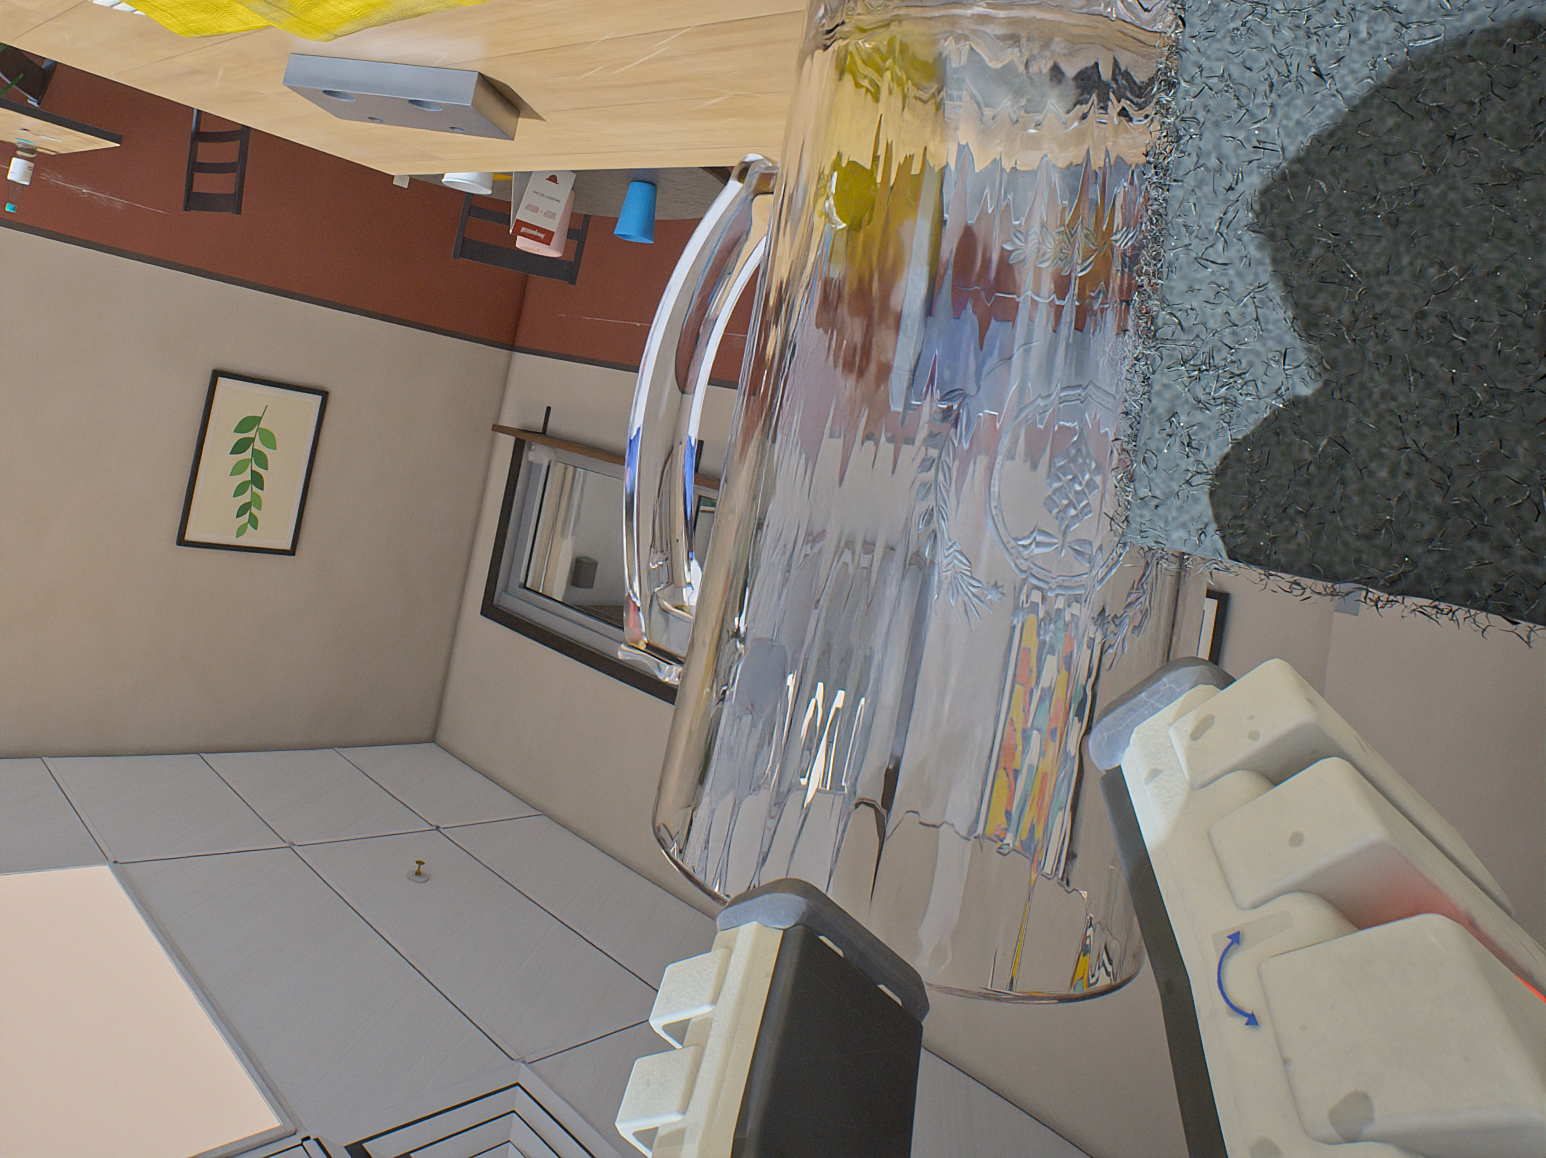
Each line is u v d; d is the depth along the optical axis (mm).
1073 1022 2503
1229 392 109
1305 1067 53
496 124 325
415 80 312
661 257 4315
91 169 3579
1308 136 110
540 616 4362
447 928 2983
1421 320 100
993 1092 2587
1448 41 103
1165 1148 2299
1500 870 1839
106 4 294
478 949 2897
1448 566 94
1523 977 59
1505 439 94
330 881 3114
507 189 2292
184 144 3805
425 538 4561
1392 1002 52
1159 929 68
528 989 2733
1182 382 112
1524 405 94
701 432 3947
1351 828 60
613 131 344
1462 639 1955
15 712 3413
